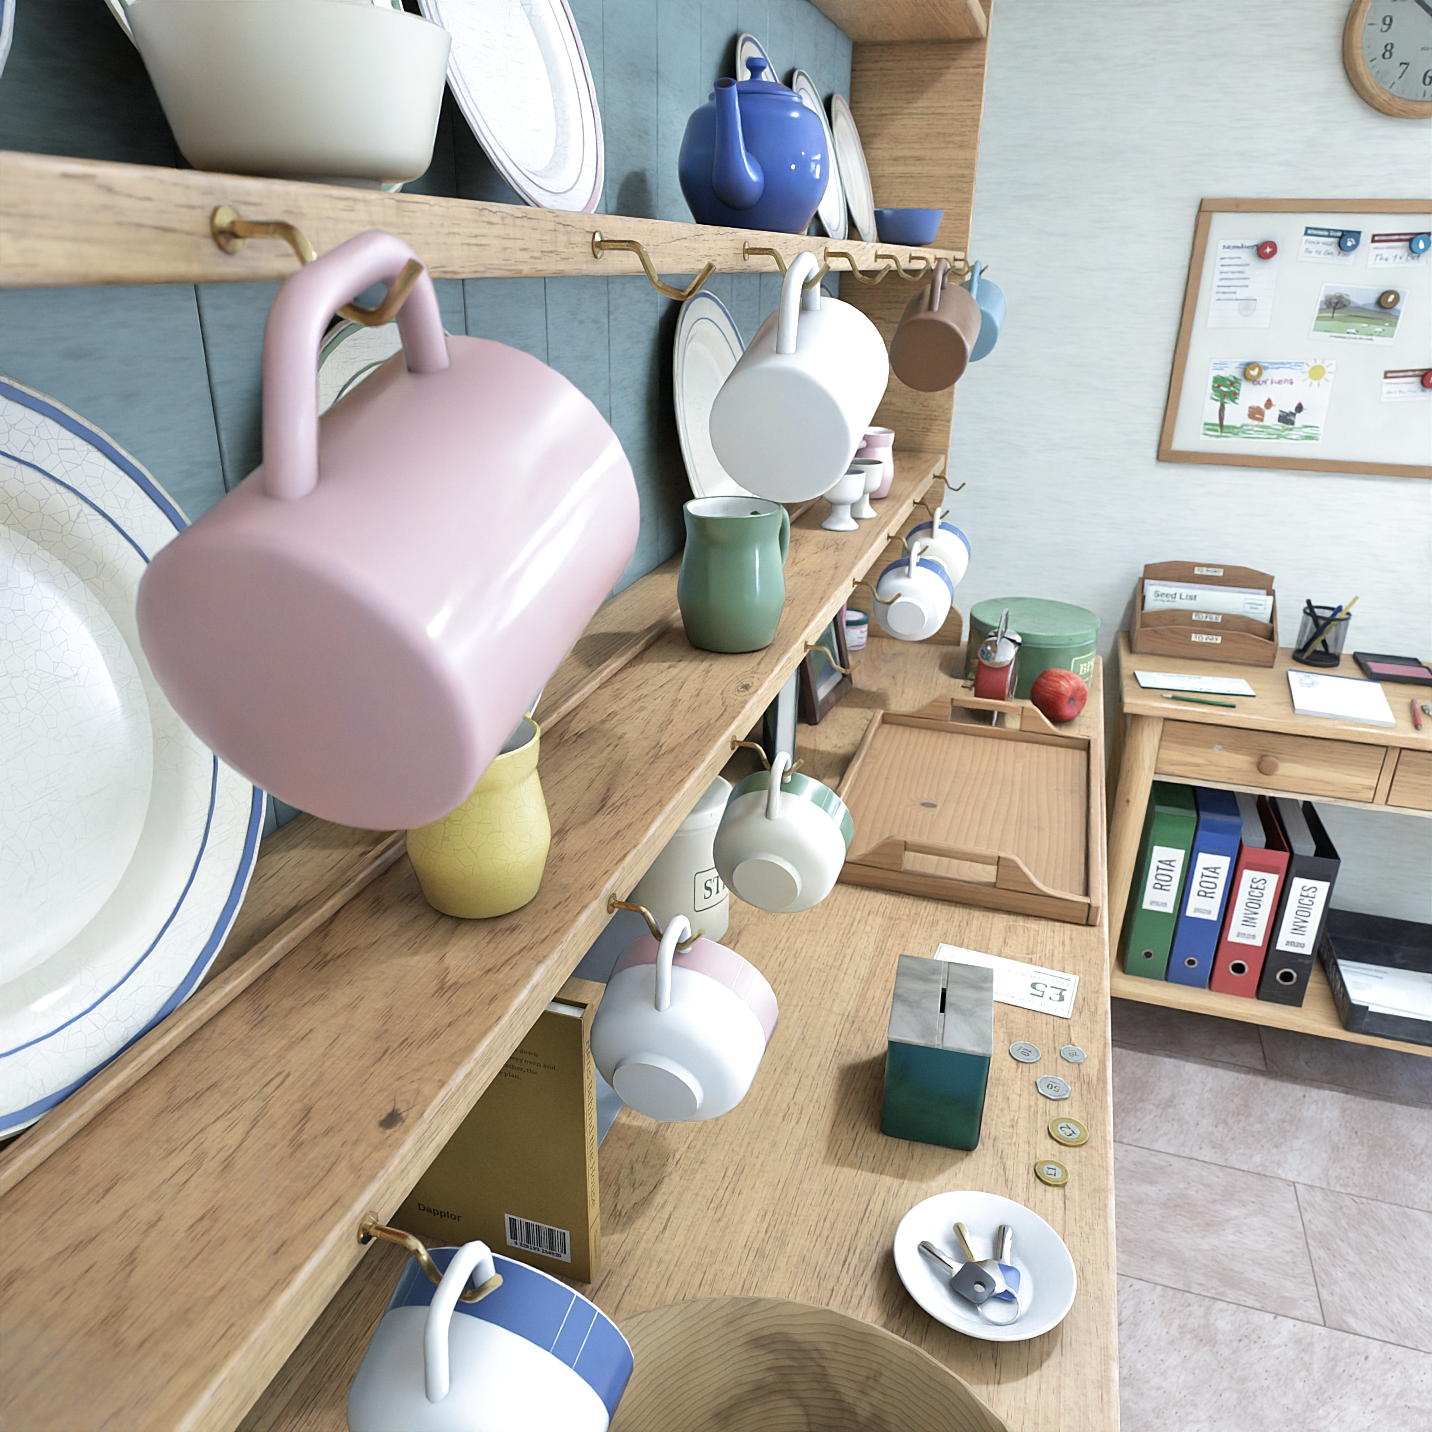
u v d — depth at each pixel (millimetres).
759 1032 540
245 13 285
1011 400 2178
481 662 225
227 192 237
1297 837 2061
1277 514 2109
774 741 1307
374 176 325
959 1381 521
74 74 401
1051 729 1421
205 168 320
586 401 274
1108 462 2166
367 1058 407
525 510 245
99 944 406
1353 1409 1537
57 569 408
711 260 544
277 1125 375
